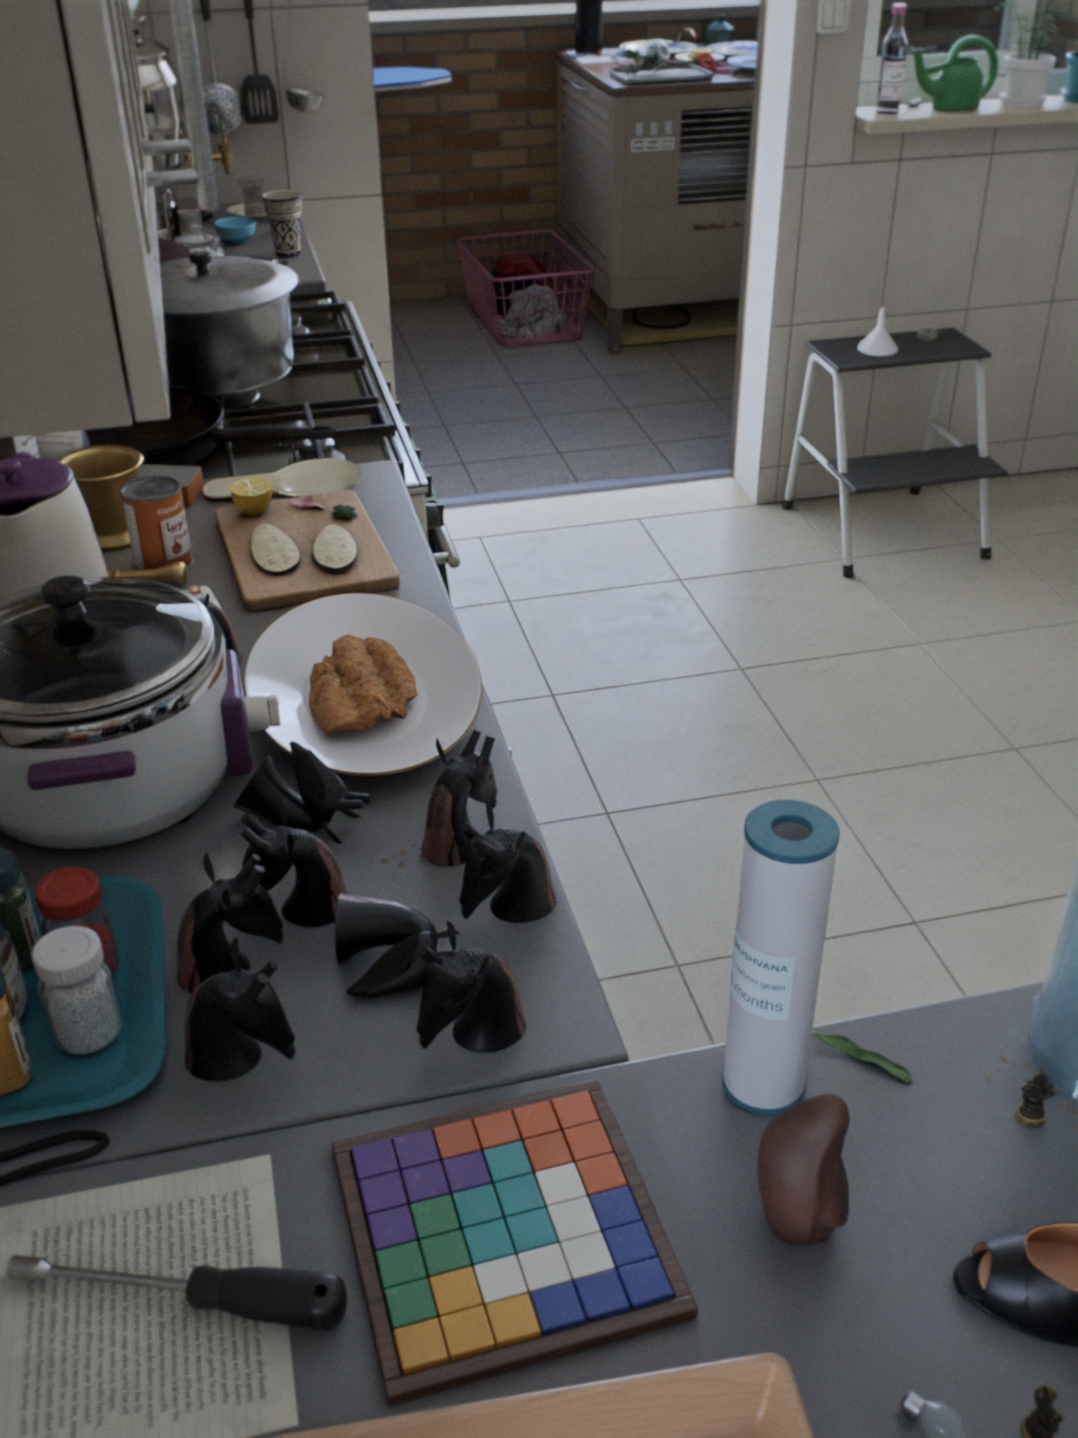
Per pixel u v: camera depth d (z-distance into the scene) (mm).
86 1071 1098
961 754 3005
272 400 2408
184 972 1167
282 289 2278
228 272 2301
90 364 727
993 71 3533
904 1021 1140
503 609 3537
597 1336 902
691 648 3374
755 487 4017
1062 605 3534
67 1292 942
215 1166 1026
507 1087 1086
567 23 5163
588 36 5037
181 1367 897
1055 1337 903
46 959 1065
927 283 3782
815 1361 898
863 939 2534
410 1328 902
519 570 3707
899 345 3651
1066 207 3760
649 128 4670
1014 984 2438
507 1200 983
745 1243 970
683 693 3210
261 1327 920
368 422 2324
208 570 1791
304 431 2026
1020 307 3888
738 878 2675
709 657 3340
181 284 2256
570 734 3081
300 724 1478
